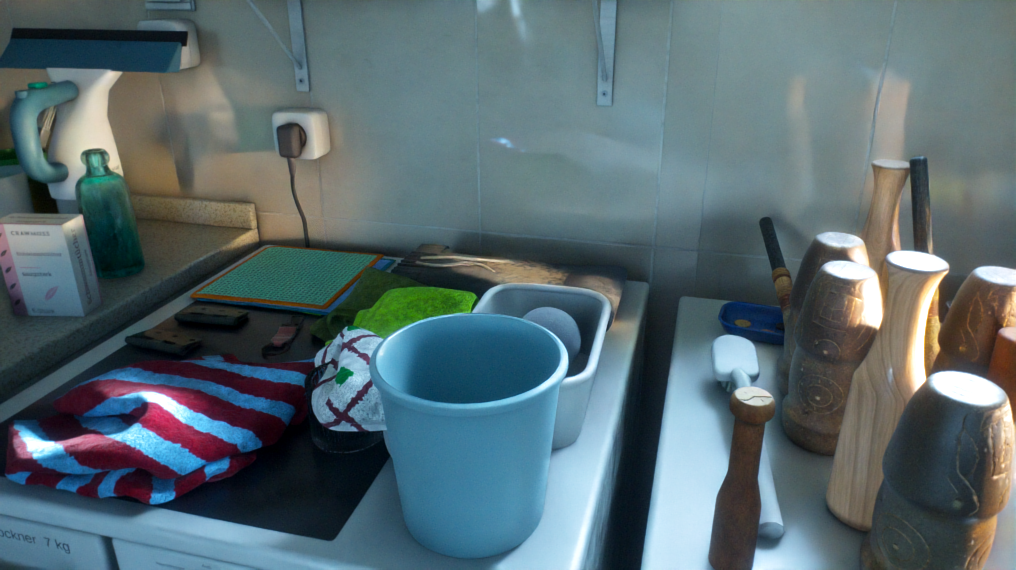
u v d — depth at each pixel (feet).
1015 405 1.852
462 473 1.649
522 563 1.764
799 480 2.026
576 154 3.322
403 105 3.440
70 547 2.003
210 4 3.493
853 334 1.968
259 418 2.163
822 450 2.106
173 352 2.674
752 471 1.606
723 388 2.468
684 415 2.319
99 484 1.936
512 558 1.779
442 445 1.619
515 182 3.443
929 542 1.476
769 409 1.538
